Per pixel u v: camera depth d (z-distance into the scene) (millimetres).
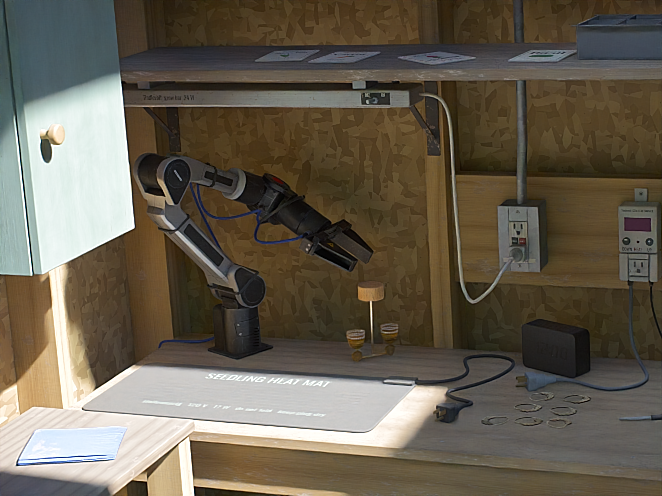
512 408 2729
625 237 2874
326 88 2771
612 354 3044
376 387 2861
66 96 2436
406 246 3140
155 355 3126
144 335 3251
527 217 2907
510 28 2961
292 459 2688
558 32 2931
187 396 2876
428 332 3168
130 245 3211
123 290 3220
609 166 2957
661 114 2900
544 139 2989
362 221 3160
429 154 2978
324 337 3252
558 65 2585
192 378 2969
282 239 3232
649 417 2635
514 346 3110
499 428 2644
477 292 3110
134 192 3178
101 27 2524
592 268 2948
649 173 2934
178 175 2907
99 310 3137
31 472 2472
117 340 3205
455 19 2994
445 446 2582
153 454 2527
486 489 2574
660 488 2469
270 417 2747
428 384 2871
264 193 3072
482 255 3018
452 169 2789
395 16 3034
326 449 2637
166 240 3188
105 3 2532
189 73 2791
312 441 2643
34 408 2752
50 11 2387
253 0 3128
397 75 2656
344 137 3130
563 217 2944
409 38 3034
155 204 2941
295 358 3057
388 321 3193
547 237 2964
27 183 2363
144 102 2890
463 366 2954
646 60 2580
